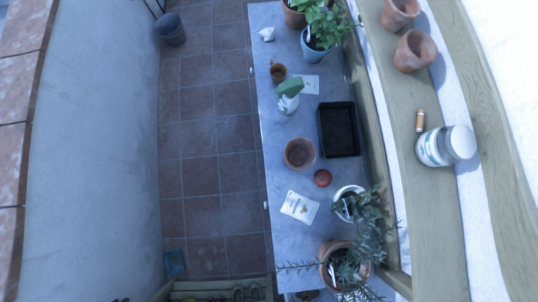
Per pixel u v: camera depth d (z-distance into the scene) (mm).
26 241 548
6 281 483
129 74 1321
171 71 1778
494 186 282
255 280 1366
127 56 1299
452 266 350
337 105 764
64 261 669
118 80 1196
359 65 746
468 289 339
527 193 240
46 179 657
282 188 759
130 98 1324
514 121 261
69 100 806
